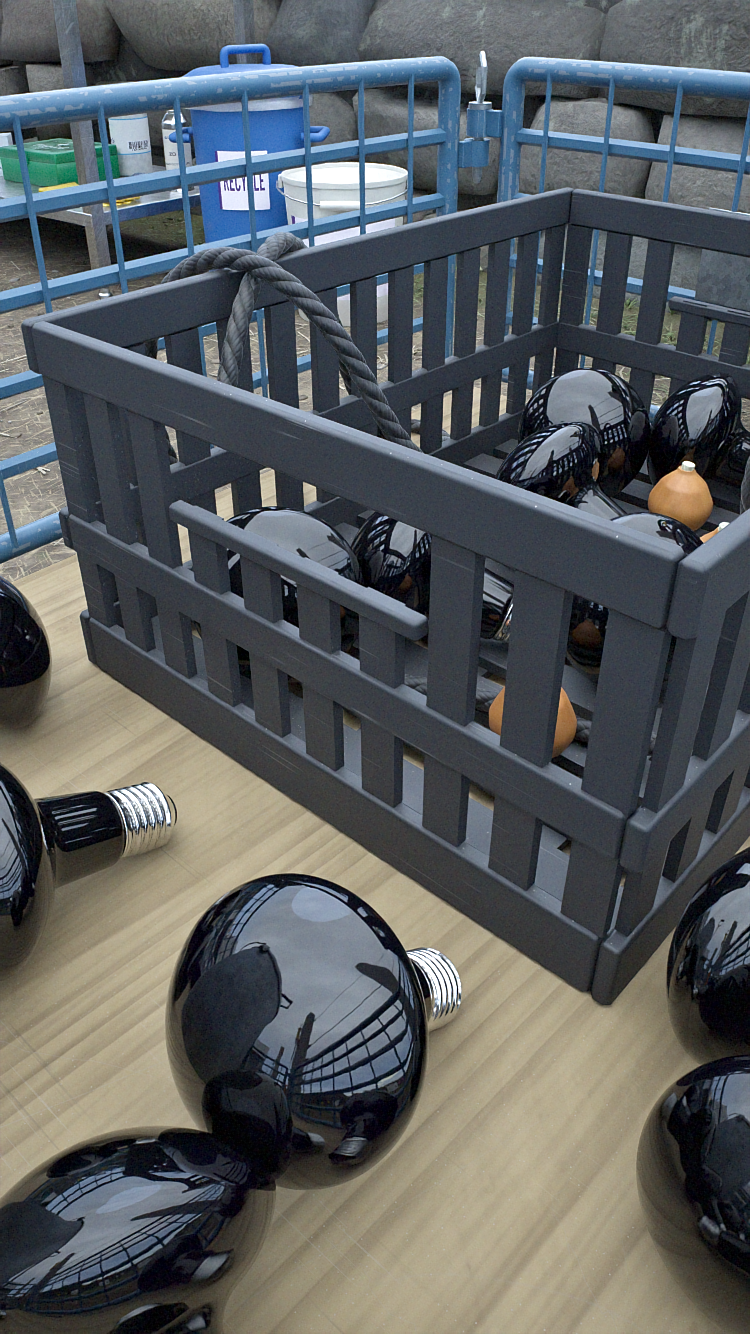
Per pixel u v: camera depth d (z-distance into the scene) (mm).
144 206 2310
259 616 367
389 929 248
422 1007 240
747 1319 219
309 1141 231
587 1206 272
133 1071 307
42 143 2625
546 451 497
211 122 2106
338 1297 253
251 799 409
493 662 467
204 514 366
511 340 639
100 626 463
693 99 1985
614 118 2108
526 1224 268
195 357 456
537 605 269
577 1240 264
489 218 573
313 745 381
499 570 537
